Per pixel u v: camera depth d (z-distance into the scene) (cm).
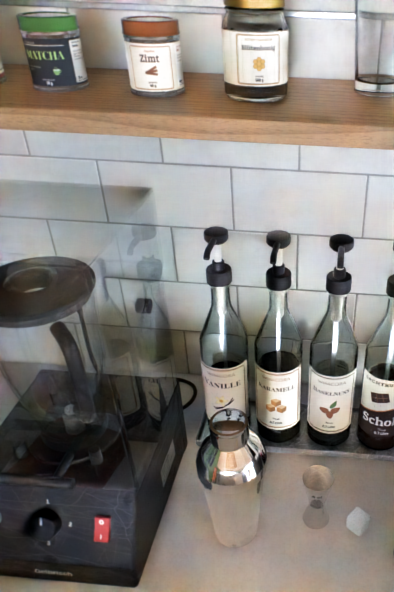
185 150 79.2
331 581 70.6
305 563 72.6
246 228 85.5
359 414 87.5
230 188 82.0
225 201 83.2
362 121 54.8
